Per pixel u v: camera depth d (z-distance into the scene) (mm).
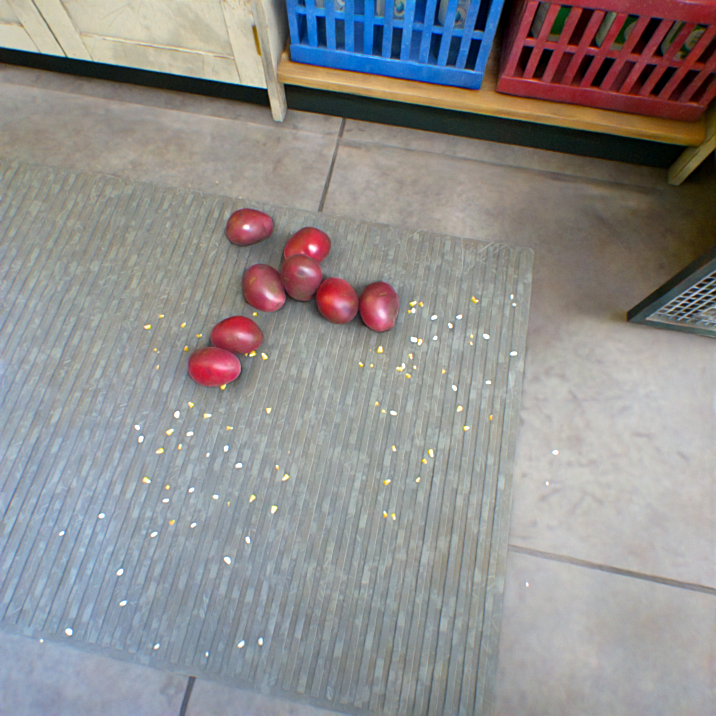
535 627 694
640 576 719
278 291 817
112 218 927
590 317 858
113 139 994
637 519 743
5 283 880
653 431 789
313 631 689
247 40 825
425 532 733
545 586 712
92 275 883
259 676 670
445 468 767
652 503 751
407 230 917
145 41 876
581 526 740
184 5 795
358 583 711
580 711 659
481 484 759
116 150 985
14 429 788
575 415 798
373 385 812
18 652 684
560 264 894
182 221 922
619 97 842
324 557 722
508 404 800
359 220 924
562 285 879
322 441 782
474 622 692
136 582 712
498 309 861
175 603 701
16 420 793
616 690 667
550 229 920
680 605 703
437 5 957
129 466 768
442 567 718
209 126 1006
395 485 757
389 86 896
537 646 685
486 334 844
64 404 802
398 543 728
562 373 823
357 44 922
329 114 1011
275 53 883
